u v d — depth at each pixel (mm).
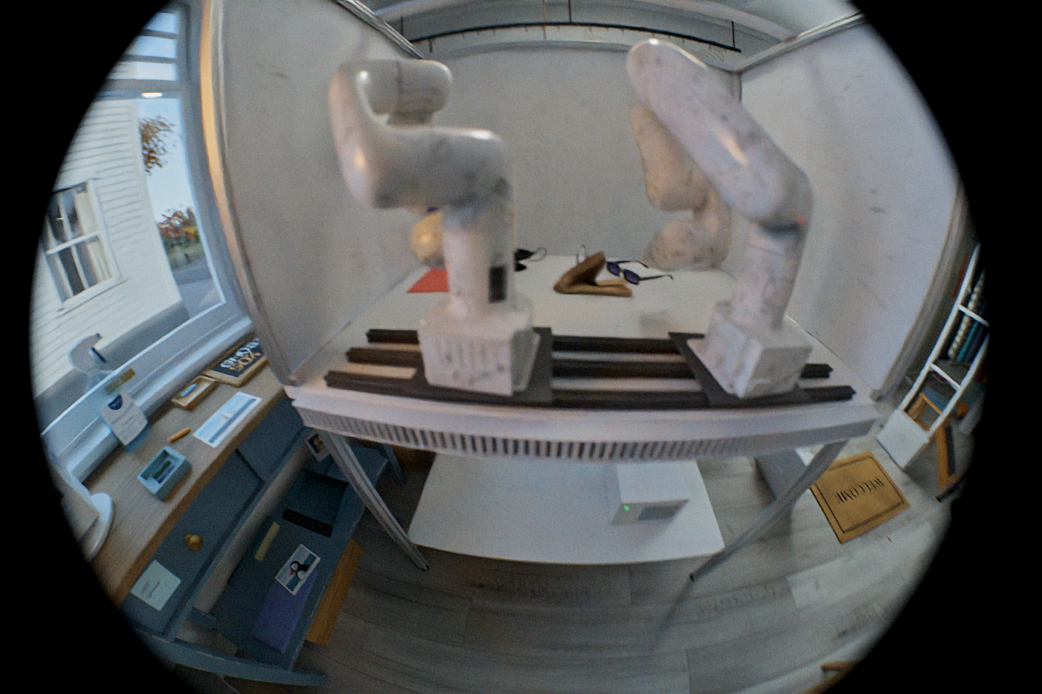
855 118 240
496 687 494
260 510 741
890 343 256
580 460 325
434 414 345
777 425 280
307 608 514
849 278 353
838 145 308
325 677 435
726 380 313
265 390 520
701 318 543
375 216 632
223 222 252
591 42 587
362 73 238
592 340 441
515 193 888
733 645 475
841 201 340
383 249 690
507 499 898
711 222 365
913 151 147
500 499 899
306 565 628
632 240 909
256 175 293
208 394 493
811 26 500
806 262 477
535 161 828
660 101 231
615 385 377
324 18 293
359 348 439
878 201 251
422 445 346
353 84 218
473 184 260
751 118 169
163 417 404
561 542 752
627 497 721
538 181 860
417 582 796
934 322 1015
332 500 855
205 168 525
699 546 665
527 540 765
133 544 162
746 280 293
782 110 433
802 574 585
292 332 413
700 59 549
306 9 250
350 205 532
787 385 285
